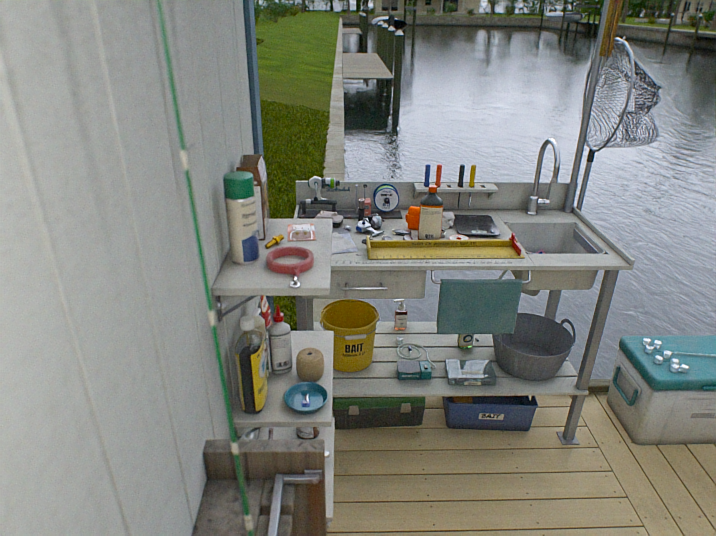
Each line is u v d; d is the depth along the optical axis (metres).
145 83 0.737
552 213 2.405
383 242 2.034
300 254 1.249
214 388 1.142
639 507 2.054
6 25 0.426
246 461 1.049
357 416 2.396
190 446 0.958
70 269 0.533
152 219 0.768
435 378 2.319
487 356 2.447
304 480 1.052
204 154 1.068
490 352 2.475
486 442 2.364
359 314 2.440
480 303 1.979
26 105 0.455
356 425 2.424
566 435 2.356
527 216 2.367
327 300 3.759
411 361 2.336
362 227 2.156
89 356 0.573
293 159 6.784
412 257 1.963
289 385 1.405
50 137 0.494
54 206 0.502
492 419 2.396
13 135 0.447
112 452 0.629
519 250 1.970
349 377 2.307
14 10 0.436
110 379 0.626
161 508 0.800
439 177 2.310
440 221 2.034
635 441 2.350
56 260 0.506
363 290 1.982
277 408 1.325
